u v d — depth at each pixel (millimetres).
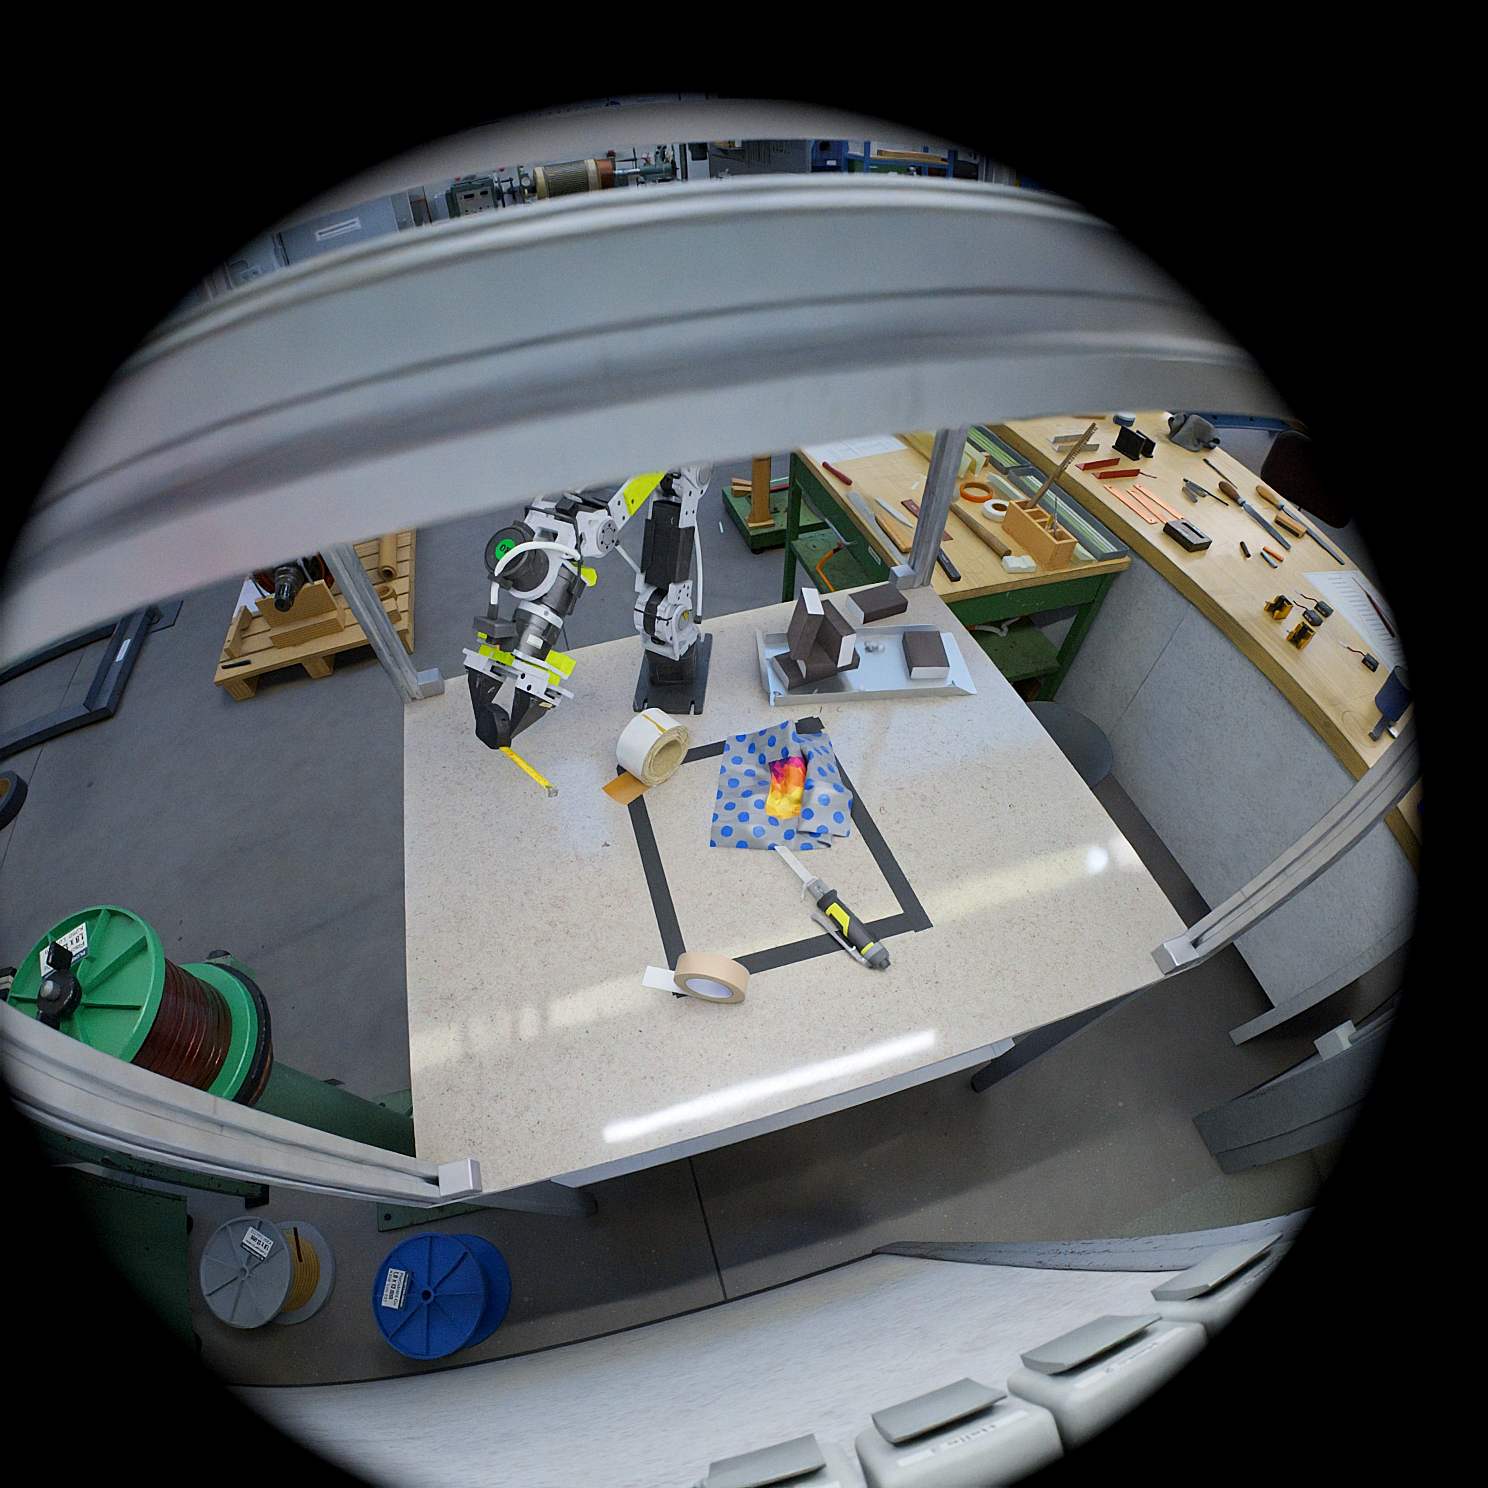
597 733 1119
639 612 1039
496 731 796
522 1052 815
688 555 986
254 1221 1302
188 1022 704
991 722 1078
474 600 2826
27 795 2375
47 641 99
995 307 106
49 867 2143
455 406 100
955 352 105
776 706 1129
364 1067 1684
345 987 1820
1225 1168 1373
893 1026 804
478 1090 790
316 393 86
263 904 1996
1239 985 1641
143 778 2363
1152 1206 1363
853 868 936
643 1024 826
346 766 2311
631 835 993
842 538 1699
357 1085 1657
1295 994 1338
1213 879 1542
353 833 2135
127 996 635
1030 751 1038
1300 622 1194
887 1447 208
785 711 1121
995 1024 796
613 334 98
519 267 80
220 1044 754
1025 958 841
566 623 2687
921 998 822
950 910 889
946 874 921
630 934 899
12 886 2104
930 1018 806
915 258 90
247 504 95
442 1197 696
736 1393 503
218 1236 1281
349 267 81
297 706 2519
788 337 105
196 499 93
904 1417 221
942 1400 226
